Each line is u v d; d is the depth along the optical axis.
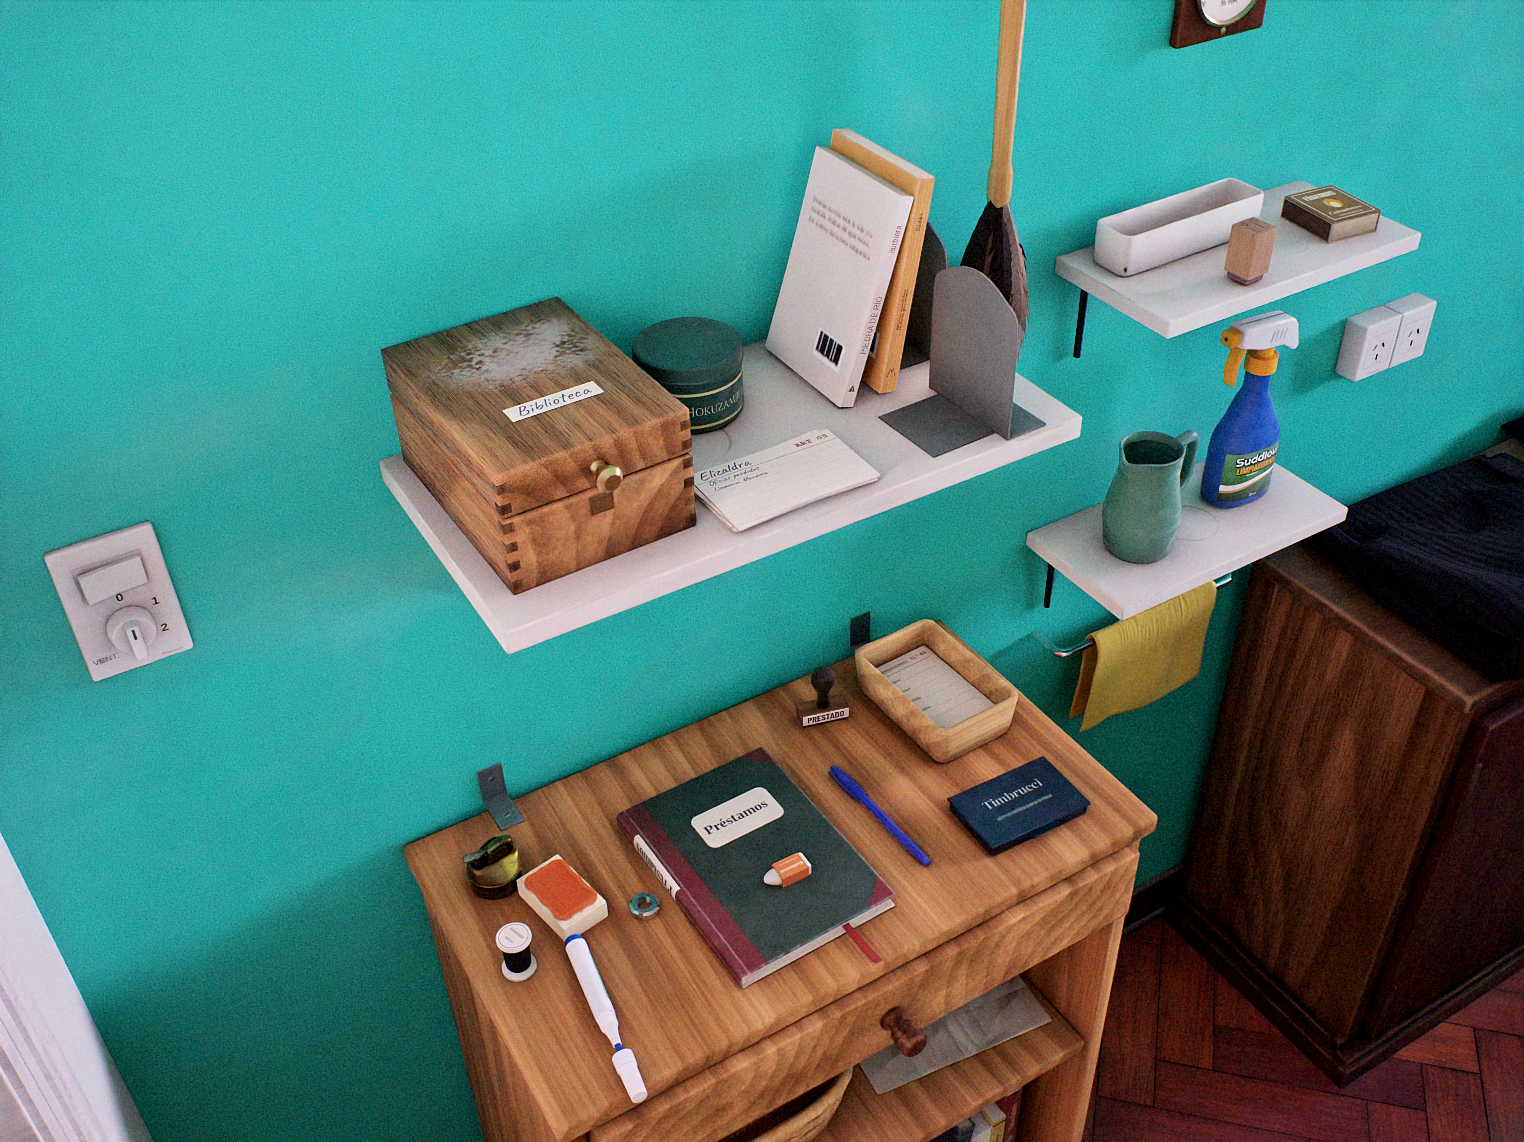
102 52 0.911
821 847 1.338
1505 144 1.728
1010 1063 1.578
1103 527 1.595
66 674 1.119
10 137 0.909
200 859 1.278
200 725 1.206
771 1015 1.220
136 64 0.924
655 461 1.029
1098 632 1.729
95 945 1.268
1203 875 2.193
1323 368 1.774
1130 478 1.533
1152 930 2.267
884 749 1.460
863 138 1.188
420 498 1.118
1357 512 1.904
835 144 1.200
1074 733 1.913
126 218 0.969
